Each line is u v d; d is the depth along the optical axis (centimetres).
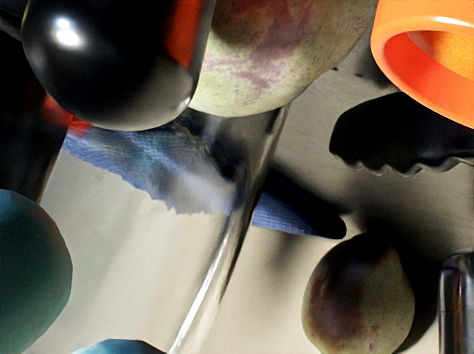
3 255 15.3
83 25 24.4
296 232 74.7
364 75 48.0
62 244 16.2
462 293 58.3
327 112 54.4
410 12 25.0
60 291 16.1
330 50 31.9
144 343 12.1
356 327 70.0
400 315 71.0
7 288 15.2
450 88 29.1
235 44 30.4
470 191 56.8
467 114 29.1
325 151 60.4
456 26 24.2
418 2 24.9
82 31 24.4
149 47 24.6
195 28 25.6
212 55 30.6
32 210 16.0
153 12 24.7
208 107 33.1
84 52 24.5
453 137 43.8
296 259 84.0
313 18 30.7
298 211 70.2
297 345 80.9
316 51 31.5
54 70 25.1
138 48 24.5
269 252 86.1
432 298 74.7
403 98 46.6
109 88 24.8
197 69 25.9
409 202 63.0
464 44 28.2
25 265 15.5
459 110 29.1
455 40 28.2
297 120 57.4
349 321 69.9
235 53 30.6
